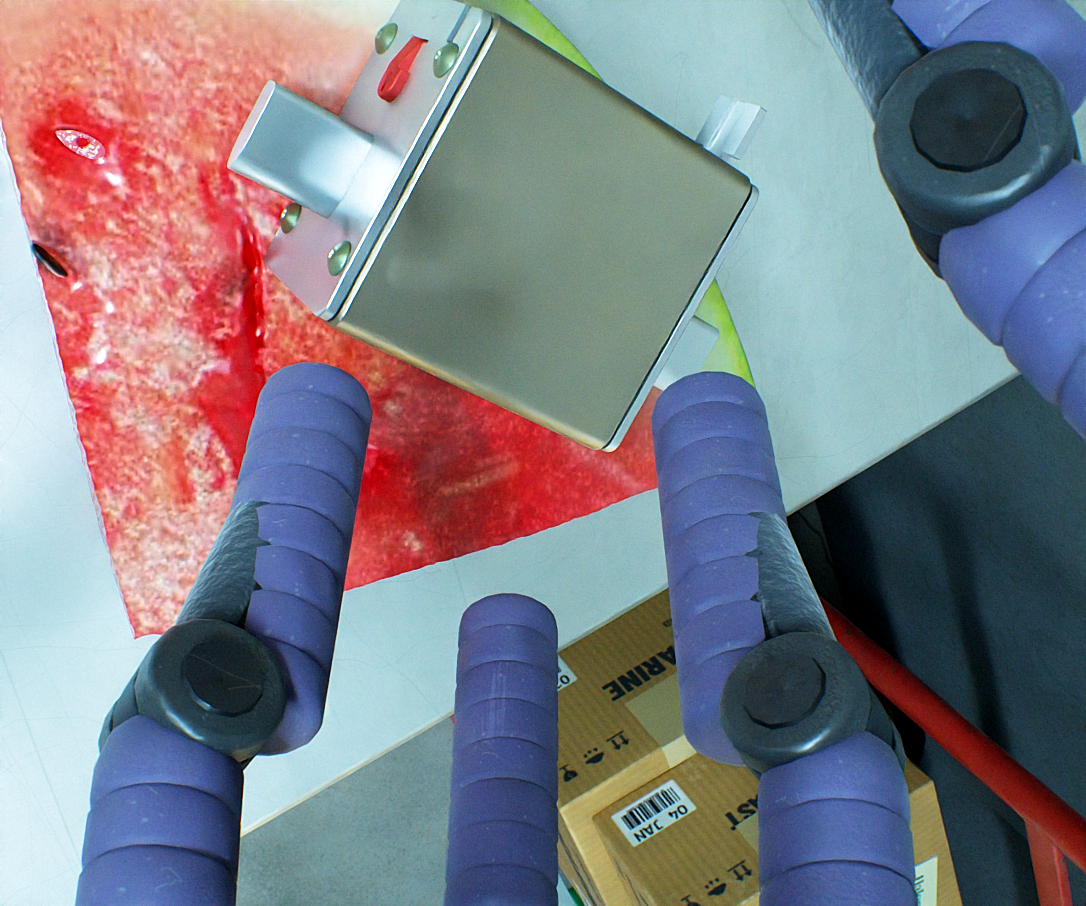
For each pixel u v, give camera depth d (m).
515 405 0.196
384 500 0.229
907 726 1.434
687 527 0.153
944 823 1.451
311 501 0.152
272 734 0.139
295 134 0.181
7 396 0.224
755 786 0.974
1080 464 0.968
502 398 0.194
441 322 0.186
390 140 0.182
